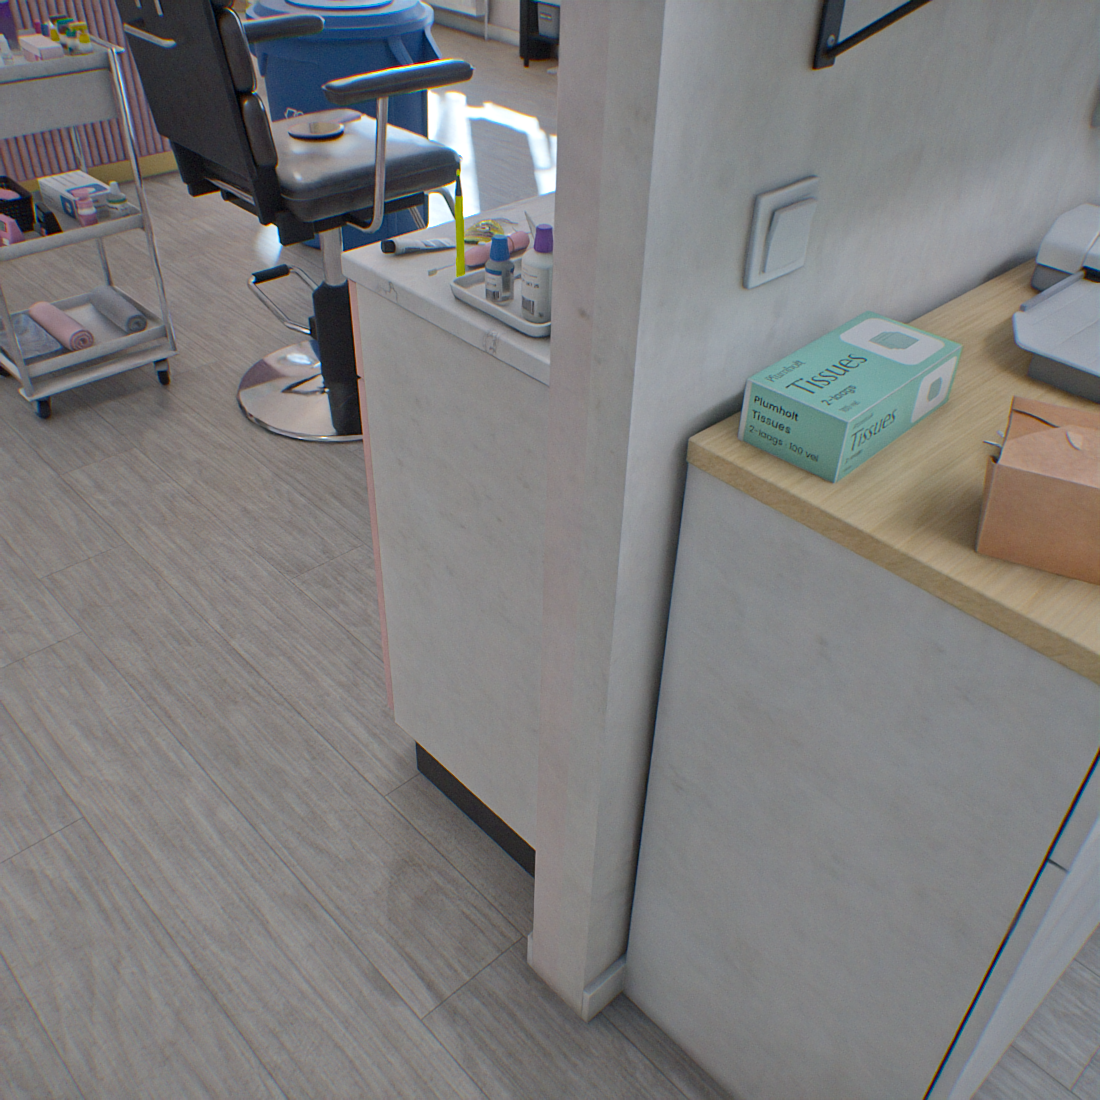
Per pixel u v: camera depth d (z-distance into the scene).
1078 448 0.772
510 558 1.310
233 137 2.139
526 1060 1.421
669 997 1.405
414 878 1.643
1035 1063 1.437
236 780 1.786
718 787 1.131
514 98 5.219
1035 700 0.790
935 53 0.956
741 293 0.918
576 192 0.829
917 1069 1.075
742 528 0.945
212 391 2.832
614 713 1.117
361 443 2.645
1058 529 0.775
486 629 1.428
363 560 2.271
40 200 2.722
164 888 1.616
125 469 2.523
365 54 3.202
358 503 2.438
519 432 1.188
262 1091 1.379
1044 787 0.816
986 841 0.882
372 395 1.399
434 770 1.763
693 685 1.091
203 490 2.463
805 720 0.987
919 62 0.944
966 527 0.845
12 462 2.534
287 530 2.348
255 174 2.177
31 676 1.968
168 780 1.782
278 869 1.649
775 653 0.980
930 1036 1.039
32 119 2.332
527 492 1.225
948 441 0.950
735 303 0.918
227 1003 1.473
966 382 1.040
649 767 1.243
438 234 1.364
